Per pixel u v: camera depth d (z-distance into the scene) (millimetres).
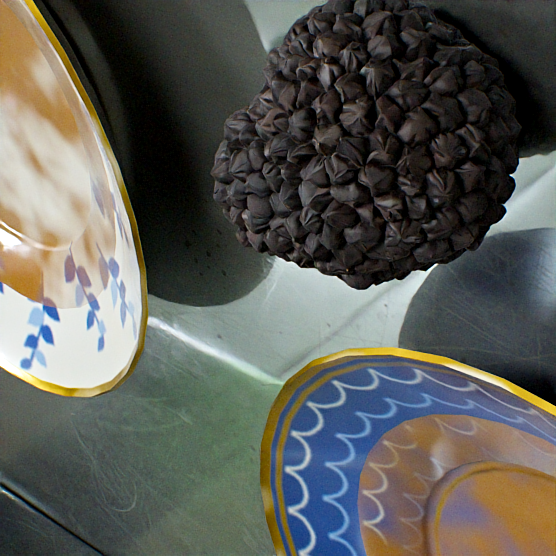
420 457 314
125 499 458
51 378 397
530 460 290
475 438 296
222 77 313
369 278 252
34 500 514
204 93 320
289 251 258
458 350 304
